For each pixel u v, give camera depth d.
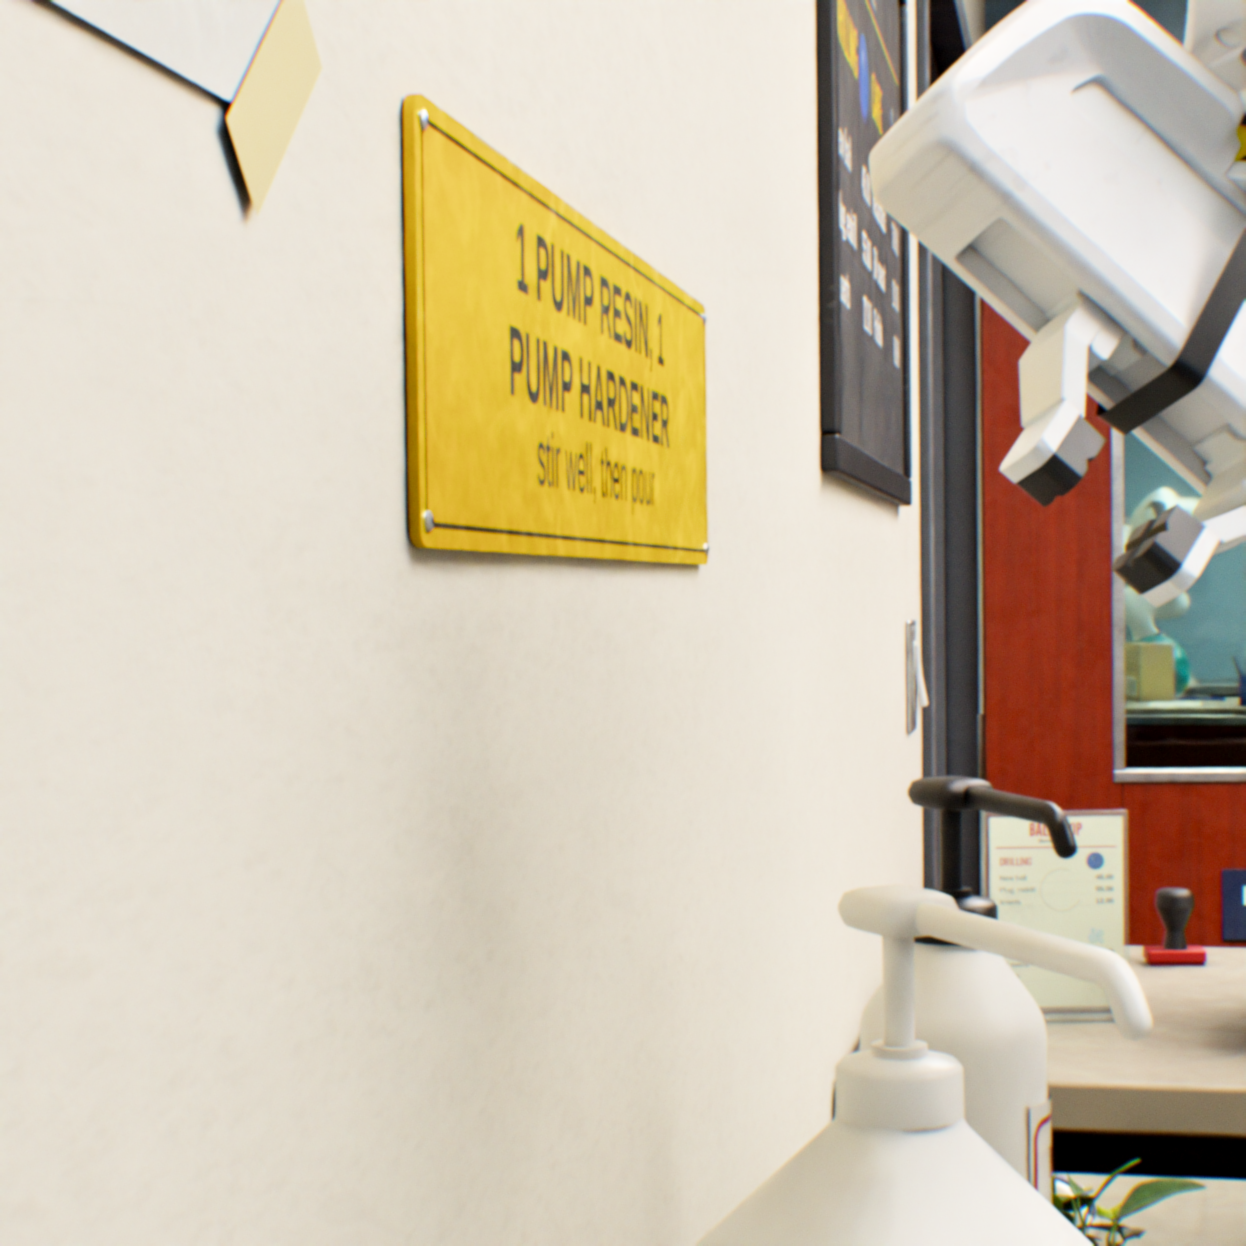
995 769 3.438
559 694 0.758
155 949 0.427
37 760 0.380
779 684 1.306
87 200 0.400
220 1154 0.459
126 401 0.416
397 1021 0.577
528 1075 0.712
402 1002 0.581
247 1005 0.474
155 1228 0.426
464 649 0.642
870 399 1.811
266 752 0.486
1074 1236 0.620
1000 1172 0.621
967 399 3.481
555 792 0.751
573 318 0.765
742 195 1.177
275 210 0.494
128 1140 0.415
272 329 0.491
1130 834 3.422
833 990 1.574
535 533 0.710
